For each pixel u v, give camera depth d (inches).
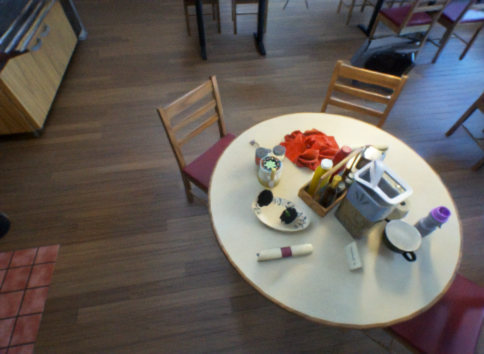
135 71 119.12
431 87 113.53
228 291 63.62
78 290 63.45
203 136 94.86
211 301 62.25
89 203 77.90
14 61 79.75
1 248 69.50
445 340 42.30
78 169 85.45
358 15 155.45
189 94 55.98
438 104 106.67
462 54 125.20
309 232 40.78
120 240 71.11
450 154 90.59
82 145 91.80
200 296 62.89
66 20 115.74
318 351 56.54
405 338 42.50
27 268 66.22
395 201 30.74
